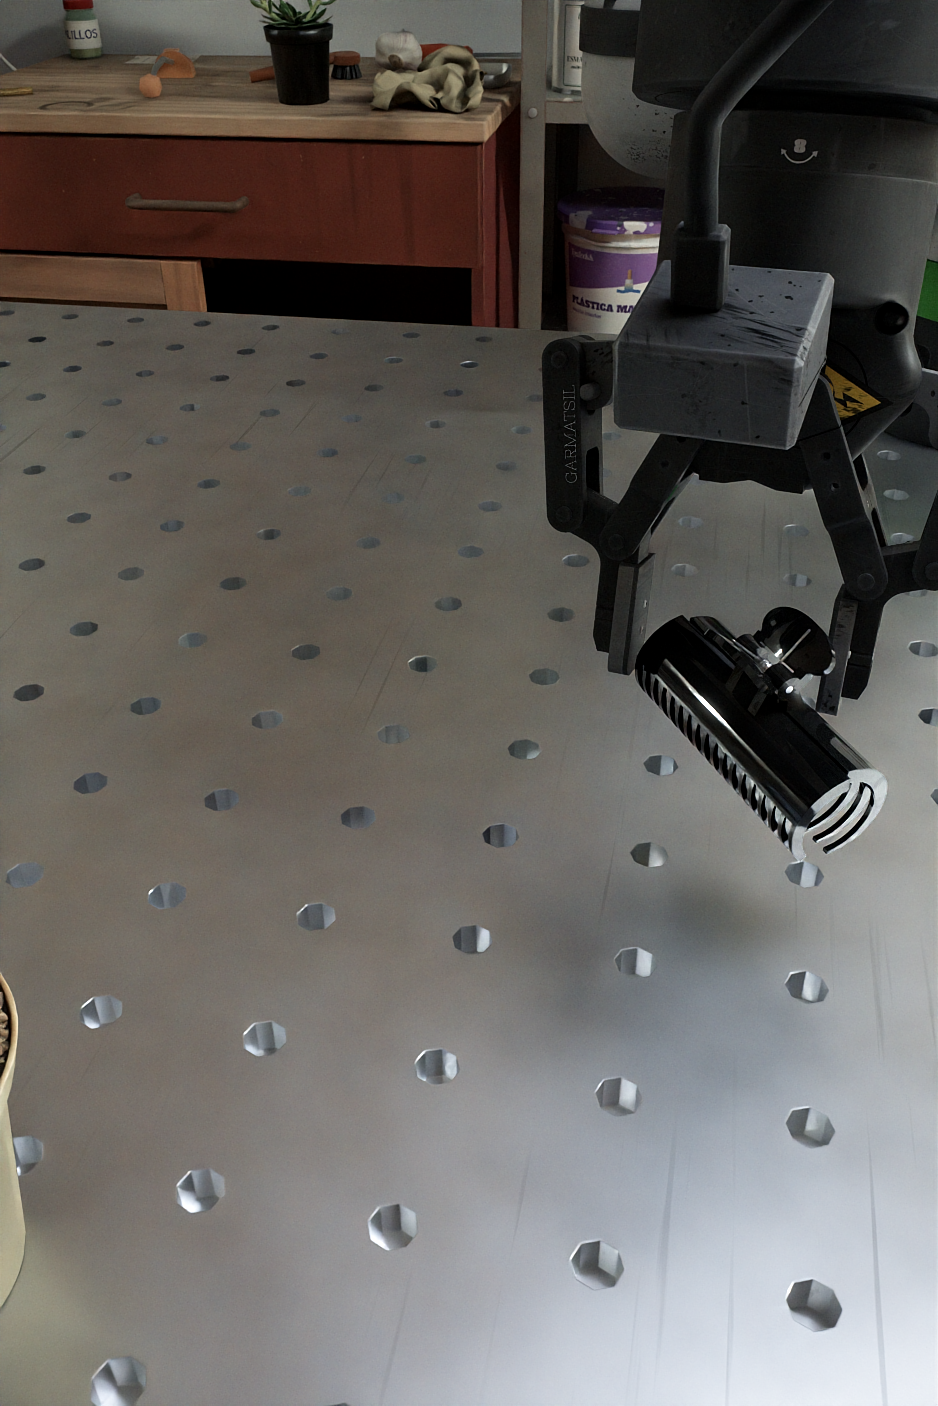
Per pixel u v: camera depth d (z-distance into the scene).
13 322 0.898
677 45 0.315
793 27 0.240
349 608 0.560
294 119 1.552
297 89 1.599
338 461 0.690
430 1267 0.302
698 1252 0.304
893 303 0.344
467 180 1.558
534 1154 0.328
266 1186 0.321
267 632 0.544
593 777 0.457
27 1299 0.297
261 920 0.400
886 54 0.294
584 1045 0.357
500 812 0.442
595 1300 0.295
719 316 0.280
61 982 0.380
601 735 0.479
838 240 0.321
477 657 0.525
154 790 0.455
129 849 0.429
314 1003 0.371
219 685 0.511
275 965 0.384
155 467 0.688
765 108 0.321
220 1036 0.362
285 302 2.206
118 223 1.678
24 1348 0.288
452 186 1.565
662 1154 0.327
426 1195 0.318
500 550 0.602
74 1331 0.291
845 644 0.375
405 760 0.468
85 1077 0.350
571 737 0.478
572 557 0.598
